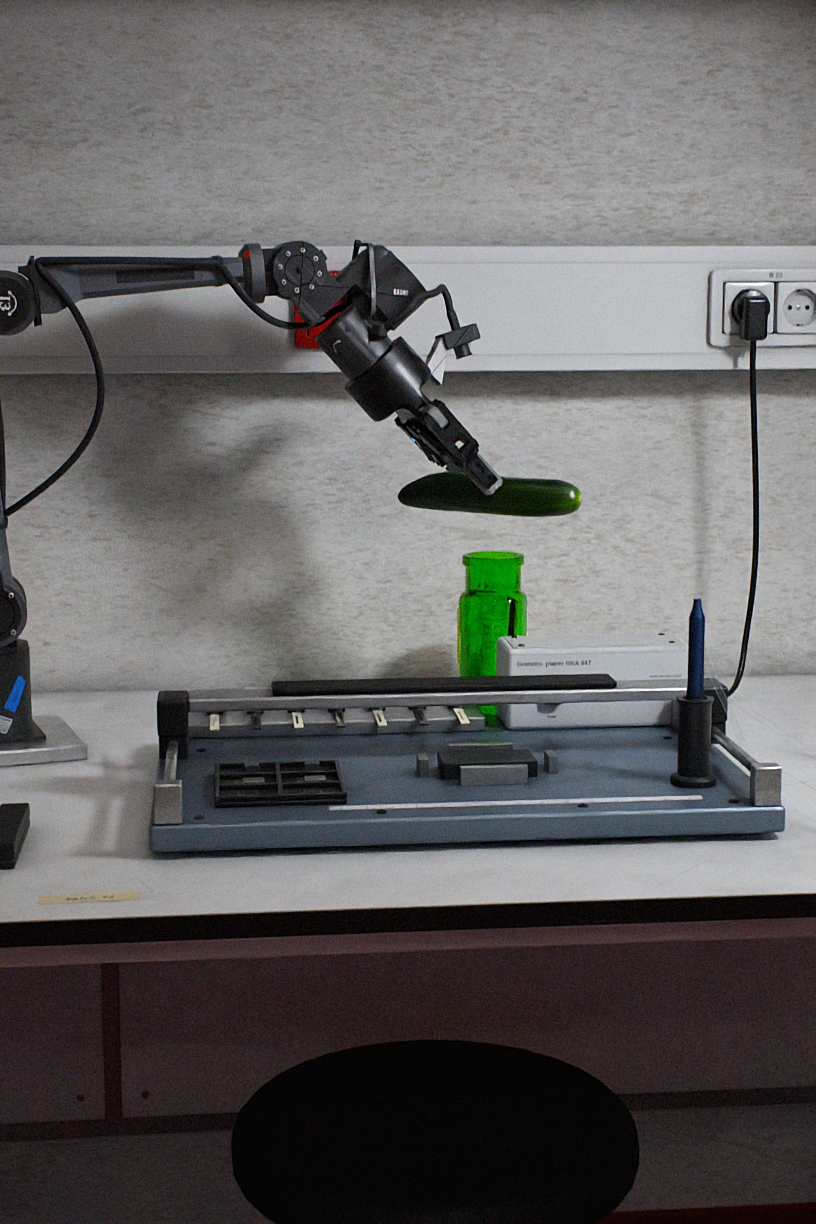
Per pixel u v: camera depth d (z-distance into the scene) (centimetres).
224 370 195.7
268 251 175.6
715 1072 213.9
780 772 147.9
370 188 201.5
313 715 174.8
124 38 196.4
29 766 173.2
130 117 197.7
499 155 202.3
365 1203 143.7
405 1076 165.8
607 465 209.0
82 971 204.2
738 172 205.3
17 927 130.0
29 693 178.3
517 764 155.5
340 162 200.7
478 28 200.0
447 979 208.8
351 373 179.4
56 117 197.0
